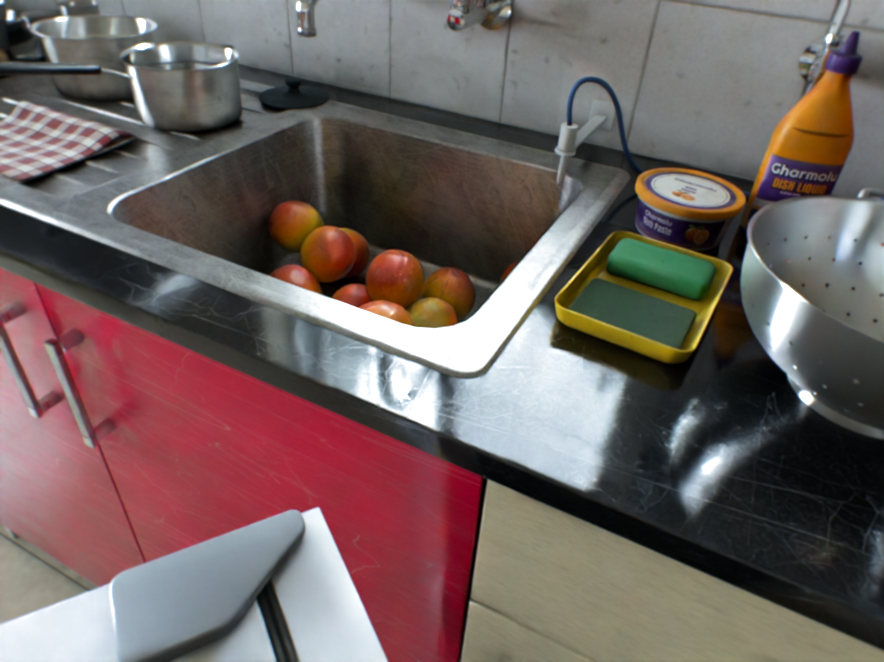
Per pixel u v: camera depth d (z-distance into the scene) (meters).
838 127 0.641
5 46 1.129
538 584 0.516
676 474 0.428
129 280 0.574
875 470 0.443
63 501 0.969
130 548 0.939
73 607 0.333
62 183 0.731
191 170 0.778
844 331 0.387
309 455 0.575
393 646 0.701
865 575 0.374
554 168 0.844
